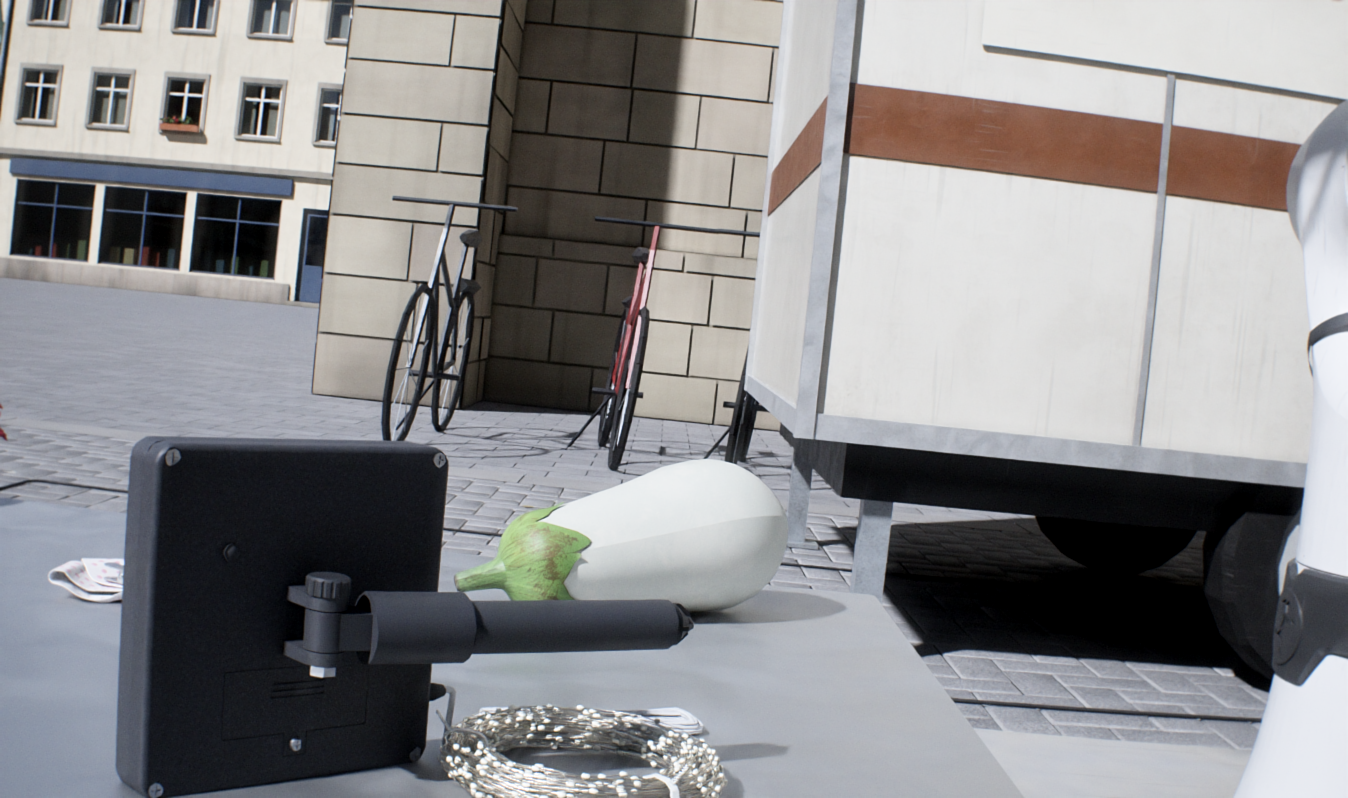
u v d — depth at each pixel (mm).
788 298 3663
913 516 5839
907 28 2917
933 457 3058
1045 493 3065
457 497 5023
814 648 695
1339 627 654
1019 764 816
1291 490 3010
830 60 3153
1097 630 3714
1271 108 2932
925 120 2922
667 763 489
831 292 2940
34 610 586
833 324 2943
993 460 3060
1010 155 2927
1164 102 2929
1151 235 2942
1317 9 2913
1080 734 2644
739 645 686
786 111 4430
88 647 541
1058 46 2911
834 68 2901
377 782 434
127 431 5853
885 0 2914
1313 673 668
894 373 2949
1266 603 3021
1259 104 2932
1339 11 2913
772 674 634
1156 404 2958
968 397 2953
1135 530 4691
